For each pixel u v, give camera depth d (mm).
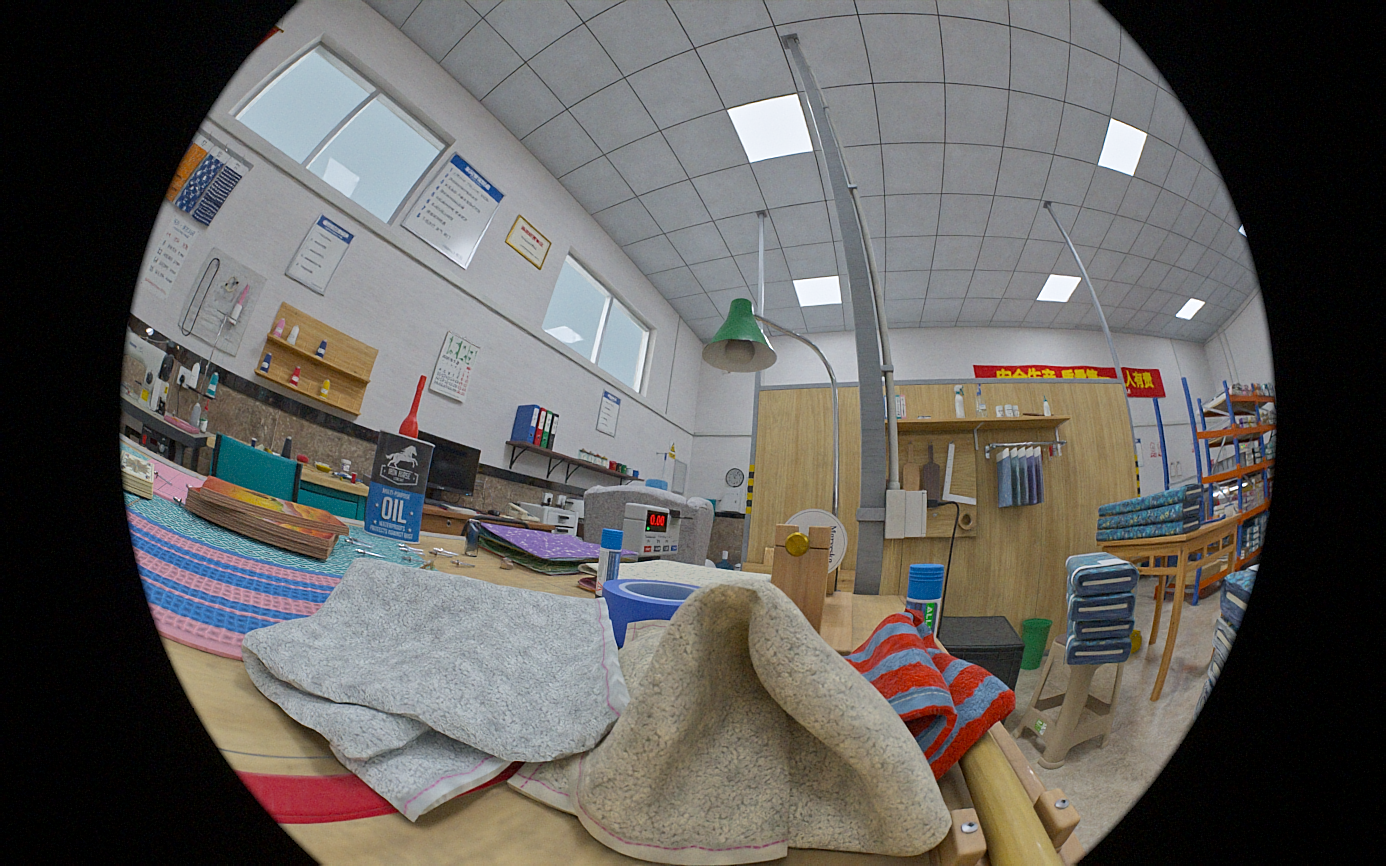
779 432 2487
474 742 74
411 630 122
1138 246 1427
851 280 755
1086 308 2821
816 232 3320
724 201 3104
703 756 86
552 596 213
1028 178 1743
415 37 941
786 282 4238
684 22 1357
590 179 2886
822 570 276
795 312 4855
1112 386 1378
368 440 1498
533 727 96
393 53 891
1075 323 3204
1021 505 1602
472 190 2033
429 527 1395
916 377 4439
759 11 1220
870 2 939
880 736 63
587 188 3001
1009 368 3796
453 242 1980
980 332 4131
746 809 66
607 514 1802
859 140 2138
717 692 107
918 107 1645
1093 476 1361
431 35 999
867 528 600
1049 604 1304
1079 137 1012
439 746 69
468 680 99
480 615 157
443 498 1987
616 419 3878
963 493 1800
